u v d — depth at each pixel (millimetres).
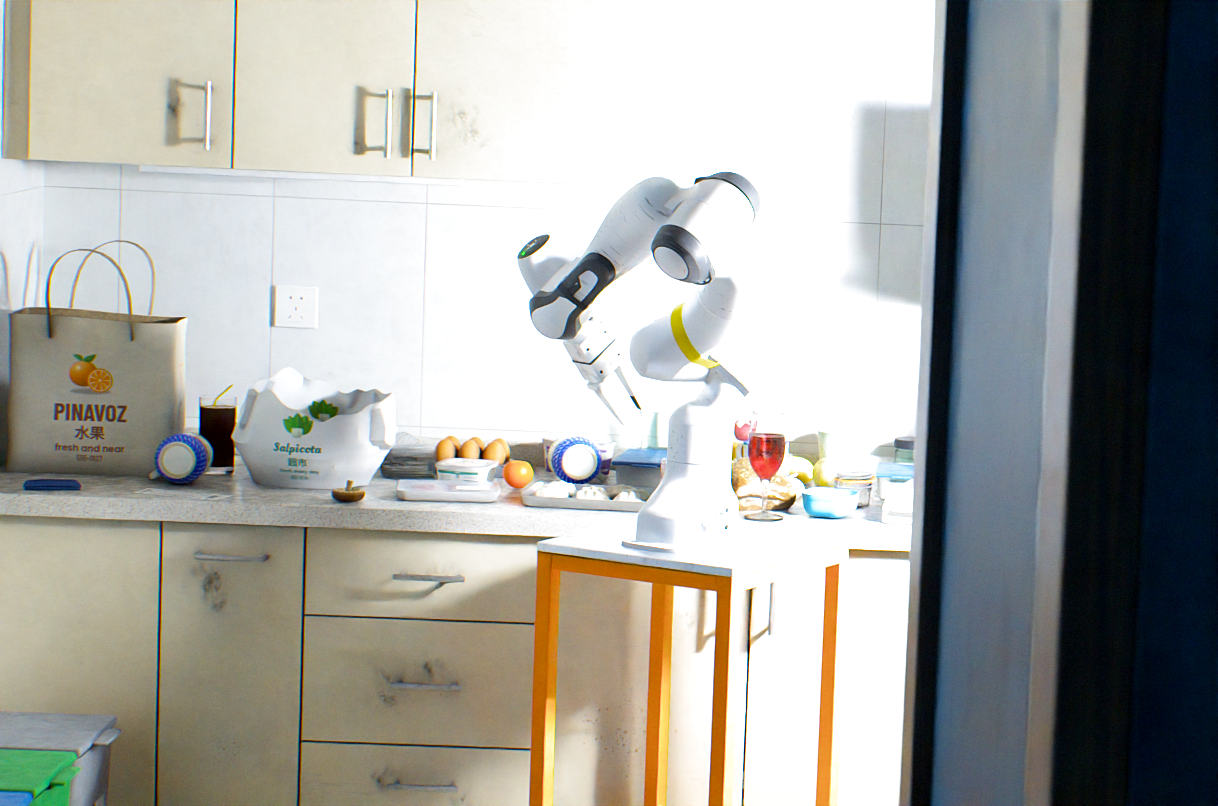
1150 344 1578
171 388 6119
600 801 5988
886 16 6434
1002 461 2029
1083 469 1580
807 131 6451
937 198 2410
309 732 5951
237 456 6432
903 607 5975
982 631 2114
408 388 6469
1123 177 1567
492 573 5935
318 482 6066
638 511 5982
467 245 6445
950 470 2393
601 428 6494
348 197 6425
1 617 5905
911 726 2464
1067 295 1597
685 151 6445
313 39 6074
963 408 2307
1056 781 1595
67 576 5902
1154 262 1573
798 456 6499
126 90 6068
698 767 5989
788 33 6430
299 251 6432
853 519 6024
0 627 5906
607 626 5955
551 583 5537
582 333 5743
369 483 6173
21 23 6065
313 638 5933
